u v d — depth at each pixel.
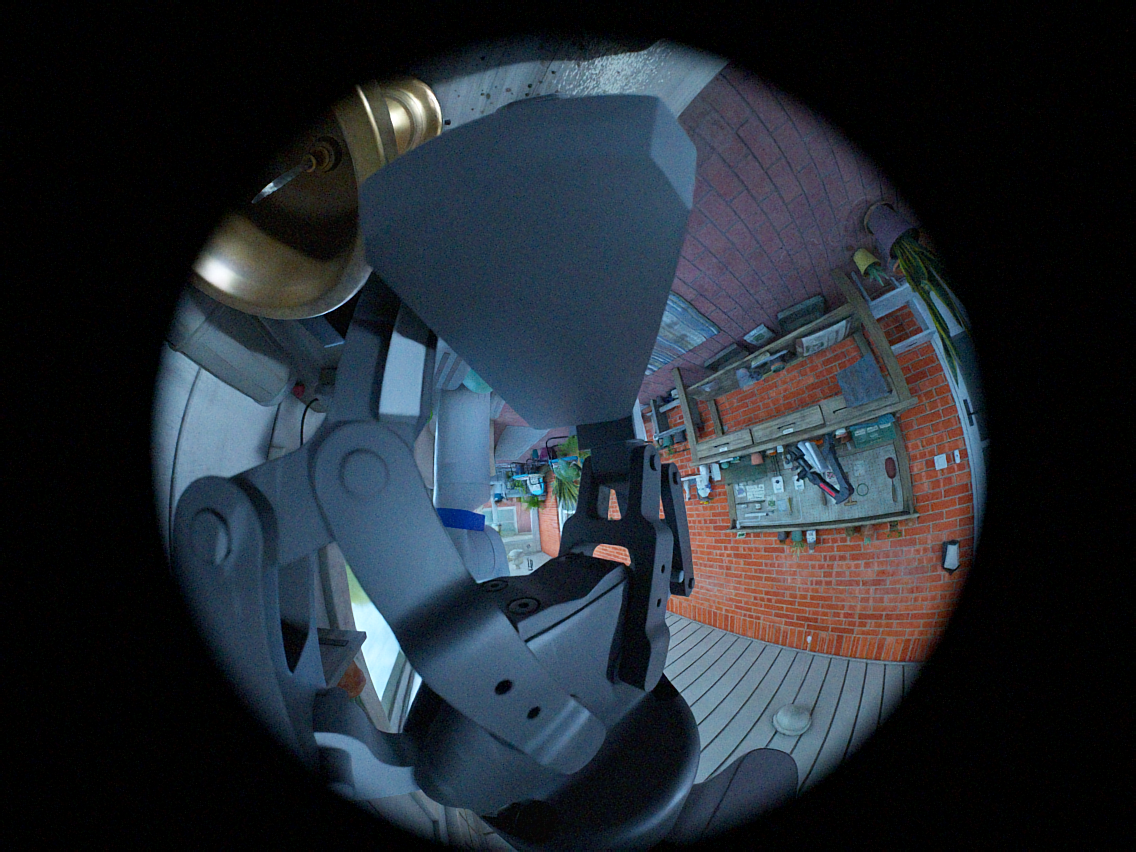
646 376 1.948
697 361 1.721
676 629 1.907
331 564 0.326
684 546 0.076
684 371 1.890
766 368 1.369
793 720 0.381
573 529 0.070
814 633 0.873
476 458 0.324
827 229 0.400
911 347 0.409
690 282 0.936
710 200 0.496
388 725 0.252
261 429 0.176
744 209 0.490
